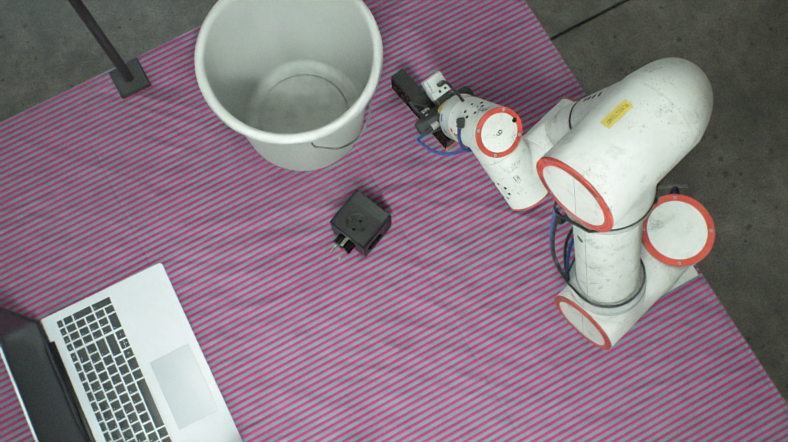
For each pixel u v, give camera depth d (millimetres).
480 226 1606
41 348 1495
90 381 1527
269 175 1631
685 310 1567
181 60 1690
